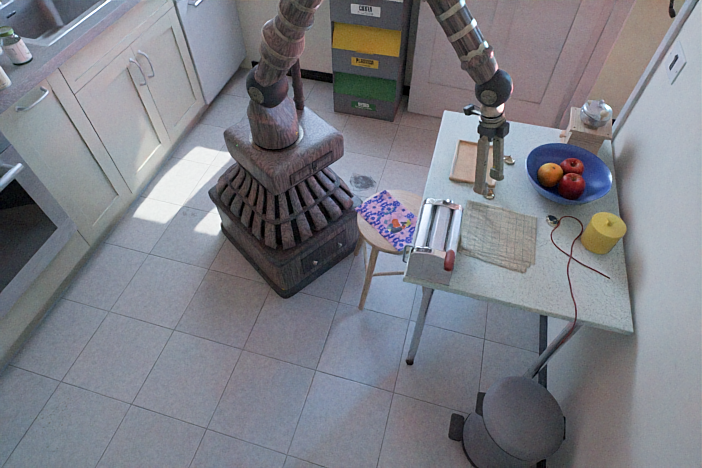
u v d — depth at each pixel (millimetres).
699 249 948
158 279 2092
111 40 1928
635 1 2042
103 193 2078
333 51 2535
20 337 1870
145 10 2086
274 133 1596
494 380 1789
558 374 1612
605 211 1362
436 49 2494
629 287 1222
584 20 2123
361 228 1706
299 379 1795
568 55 2270
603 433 1186
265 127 1574
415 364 1831
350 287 2060
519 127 1612
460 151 1527
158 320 1961
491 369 1817
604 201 1388
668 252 1066
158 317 1970
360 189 2447
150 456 1622
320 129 1739
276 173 1609
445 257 1020
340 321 1953
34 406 1734
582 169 1373
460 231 1300
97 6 1860
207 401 1743
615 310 1153
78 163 1898
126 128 2133
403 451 1628
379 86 2667
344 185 1944
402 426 1682
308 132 1726
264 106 1544
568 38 2208
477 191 1342
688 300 947
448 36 1072
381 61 2504
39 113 1669
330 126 1755
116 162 2106
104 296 2037
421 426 1682
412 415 1707
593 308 1157
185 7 2334
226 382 1789
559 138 1574
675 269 1021
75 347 1884
